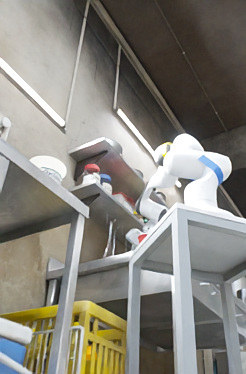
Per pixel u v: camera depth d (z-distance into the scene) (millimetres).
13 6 2126
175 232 993
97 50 2945
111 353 1128
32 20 2256
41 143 2000
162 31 3505
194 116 4352
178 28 3475
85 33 2840
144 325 1827
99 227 2266
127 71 3382
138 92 3482
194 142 1515
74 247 1085
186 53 3683
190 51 3663
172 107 4253
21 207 1180
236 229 1059
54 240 1875
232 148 4341
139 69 3635
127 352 1136
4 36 1982
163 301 1532
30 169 992
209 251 1240
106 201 2048
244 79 3906
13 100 1901
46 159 1998
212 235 1150
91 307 1092
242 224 1077
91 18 3010
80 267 1656
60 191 1078
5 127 1680
